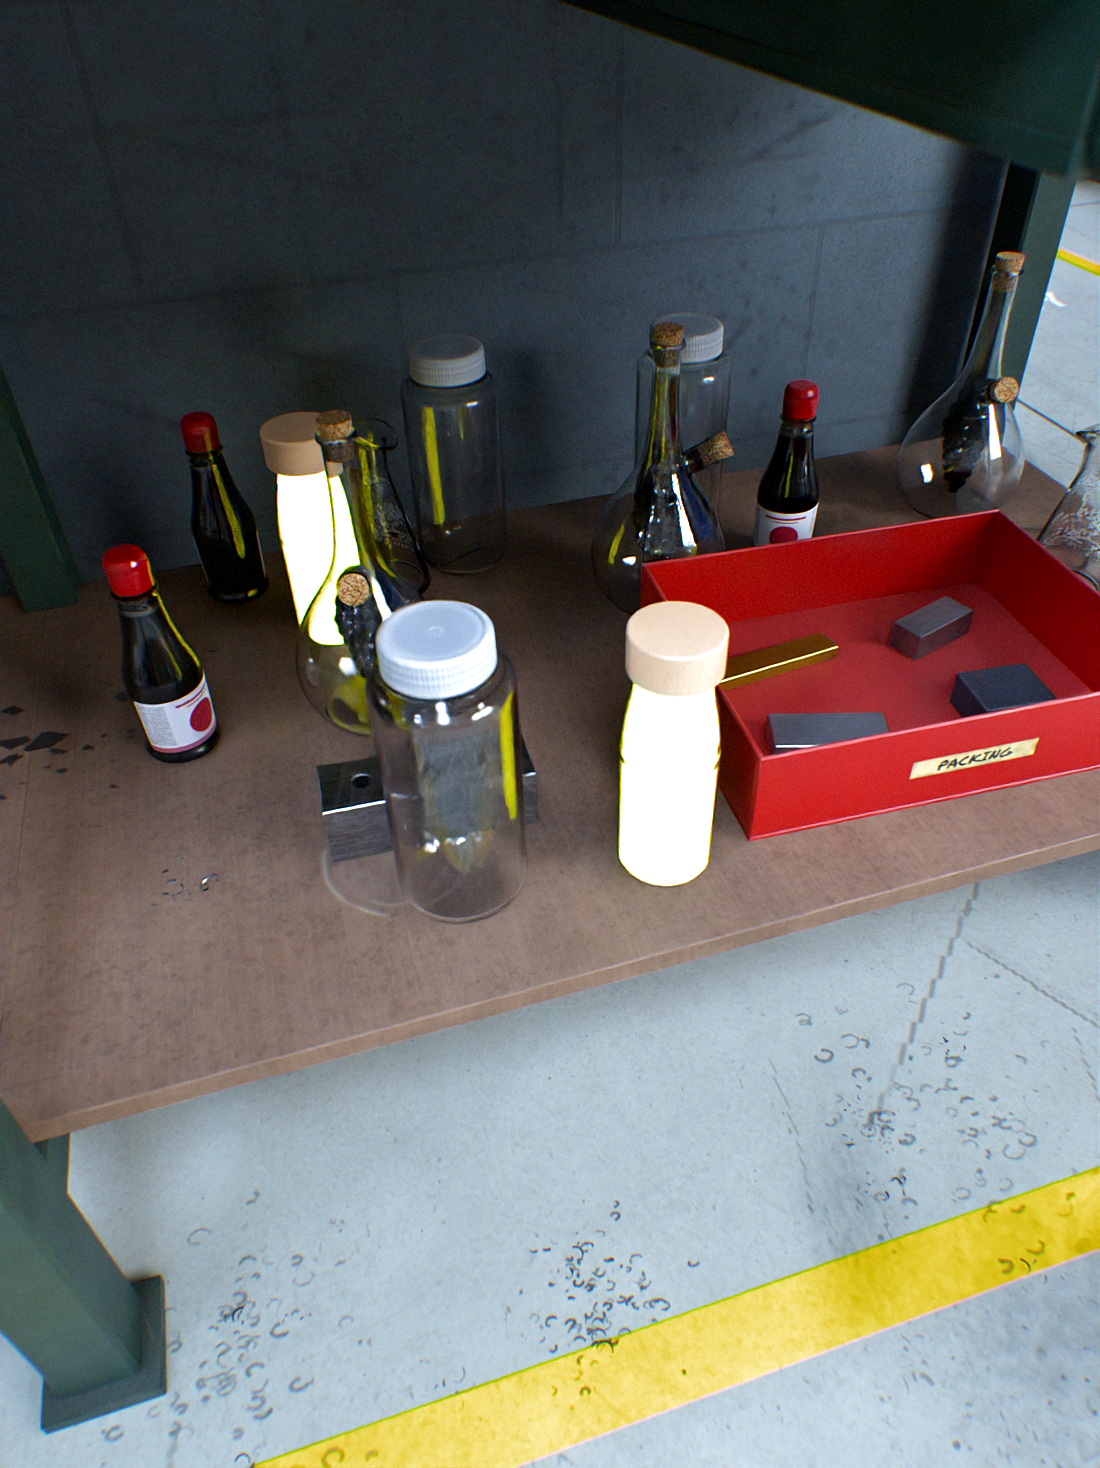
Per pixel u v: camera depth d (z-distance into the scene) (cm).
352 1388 67.8
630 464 119.1
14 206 86.5
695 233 104.9
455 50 89.0
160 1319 70.1
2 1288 56.7
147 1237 75.4
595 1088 83.7
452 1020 65.7
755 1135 80.4
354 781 74.1
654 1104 82.5
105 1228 76.0
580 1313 70.9
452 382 90.3
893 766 74.0
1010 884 98.9
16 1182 53.6
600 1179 78.0
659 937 69.0
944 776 76.1
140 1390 66.9
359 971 67.4
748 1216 75.7
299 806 79.1
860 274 113.1
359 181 93.0
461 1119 81.9
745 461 123.6
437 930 69.8
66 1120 60.4
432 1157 79.6
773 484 97.6
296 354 100.6
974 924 95.4
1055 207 105.9
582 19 90.4
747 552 90.8
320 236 94.8
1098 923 95.1
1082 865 100.5
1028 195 105.0
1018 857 73.8
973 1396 66.7
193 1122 82.2
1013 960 92.2
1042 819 76.4
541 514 112.4
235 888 73.0
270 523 110.5
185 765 82.9
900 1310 70.6
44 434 98.2
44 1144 60.8
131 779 81.8
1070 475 160.6
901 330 118.9
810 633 94.0
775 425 121.7
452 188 95.6
